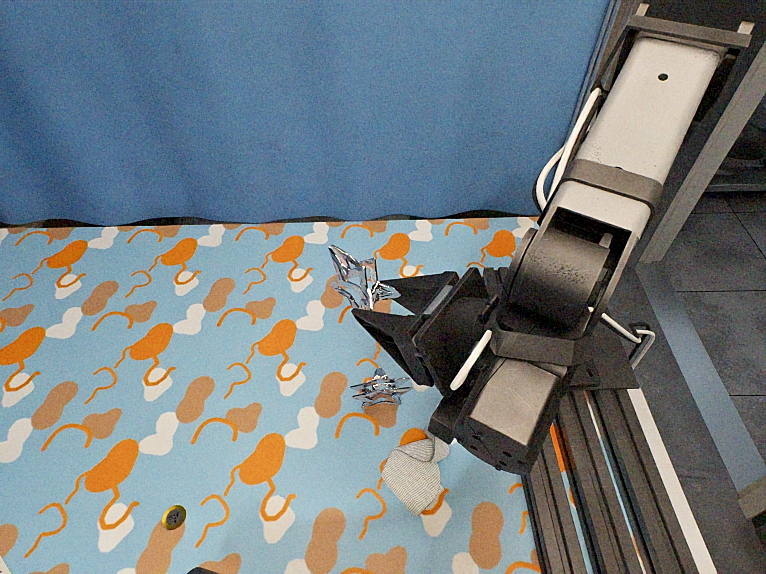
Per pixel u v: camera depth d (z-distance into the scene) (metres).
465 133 0.862
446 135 0.856
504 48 0.765
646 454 0.653
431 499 0.649
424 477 0.665
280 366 0.781
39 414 0.733
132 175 0.914
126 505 0.653
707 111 0.421
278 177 0.915
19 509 0.652
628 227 0.324
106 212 0.954
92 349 0.802
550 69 0.781
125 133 0.851
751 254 2.181
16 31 0.714
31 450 0.700
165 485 0.669
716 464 1.613
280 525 0.637
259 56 0.750
